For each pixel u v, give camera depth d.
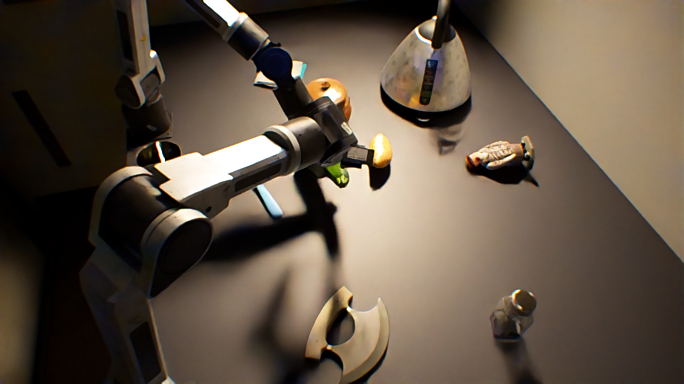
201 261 0.828
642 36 0.839
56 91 1.500
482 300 0.792
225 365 0.710
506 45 1.241
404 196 0.938
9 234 1.489
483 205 0.928
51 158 1.693
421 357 0.726
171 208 0.382
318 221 0.892
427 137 1.053
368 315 0.759
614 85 0.923
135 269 0.383
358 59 1.245
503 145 0.972
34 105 1.514
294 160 0.495
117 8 0.787
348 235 0.873
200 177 0.410
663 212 0.871
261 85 1.161
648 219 0.908
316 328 0.735
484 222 0.901
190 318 0.757
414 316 0.770
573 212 0.922
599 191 0.961
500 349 0.737
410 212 0.912
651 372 0.718
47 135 1.614
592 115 0.996
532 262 0.844
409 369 0.713
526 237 0.880
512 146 0.964
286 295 0.789
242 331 0.746
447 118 1.098
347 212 0.908
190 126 1.056
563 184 0.971
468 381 0.703
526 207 0.928
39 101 1.508
